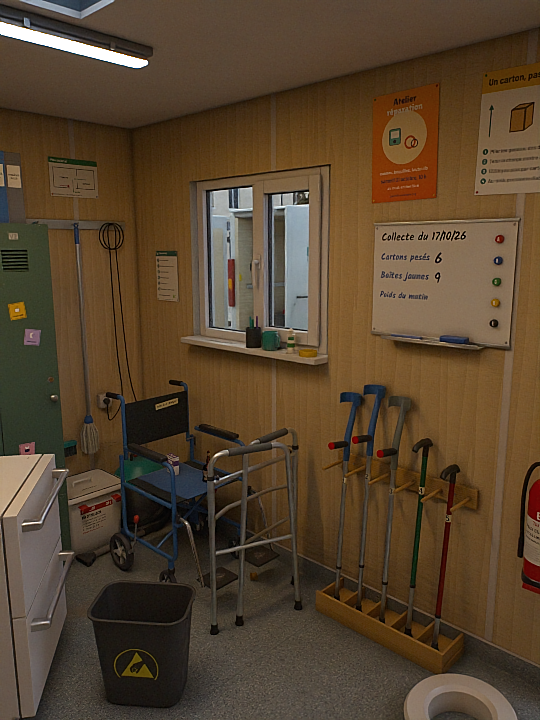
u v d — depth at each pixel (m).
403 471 2.544
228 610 2.783
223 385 3.329
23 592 1.952
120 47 2.046
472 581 2.412
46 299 2.832
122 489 3.080
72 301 3.465
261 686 2.300
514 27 1.954
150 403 3.132
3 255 2.671
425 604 2.588
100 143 3.465
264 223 2.955
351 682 2.319
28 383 2.821
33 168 3.202
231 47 2.139
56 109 3.081
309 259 2.775
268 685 2.305
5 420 2.764
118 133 3.540
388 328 2.509
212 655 2.476
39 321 2.821
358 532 2.795
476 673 2.366
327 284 2.752
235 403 3.279
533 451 2.164
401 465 2.573
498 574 2.328
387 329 2.513
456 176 2.220
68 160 3.334
